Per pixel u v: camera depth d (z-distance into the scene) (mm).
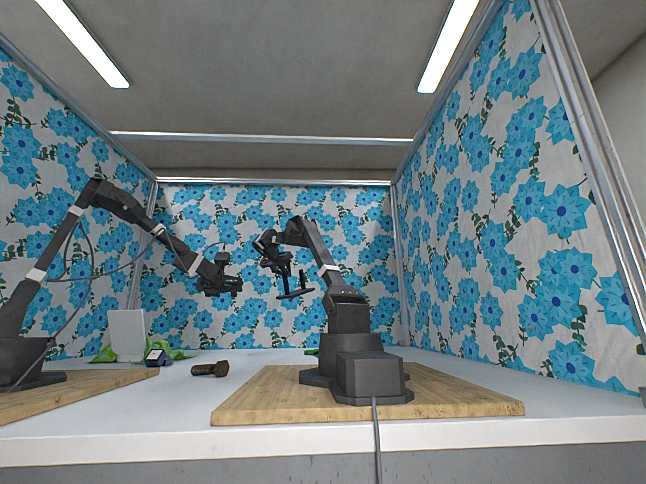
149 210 1590
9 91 875
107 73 1592
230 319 1466
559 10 578
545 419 345
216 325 1453
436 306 1151
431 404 354
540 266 626
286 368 661
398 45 1507
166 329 1434
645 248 423
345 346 497
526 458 339
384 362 375
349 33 1441
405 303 1515
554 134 592
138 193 1525
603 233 491
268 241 925
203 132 2163
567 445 346
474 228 883
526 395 455
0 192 851
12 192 885
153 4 1299
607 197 457
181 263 750
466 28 1425
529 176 659
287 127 2121
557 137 584
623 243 433
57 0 1236
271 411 340
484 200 832
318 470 323
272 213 1660
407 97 1855
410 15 1361
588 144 489
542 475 335
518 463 337
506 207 737
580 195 534
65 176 1075
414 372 584
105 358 941
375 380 367
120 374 610
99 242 1247
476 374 643
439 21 1390
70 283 1099
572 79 521
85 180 1169
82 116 1140
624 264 433
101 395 494
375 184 1725
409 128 2150
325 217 1671
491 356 797
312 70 1648
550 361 599
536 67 640
